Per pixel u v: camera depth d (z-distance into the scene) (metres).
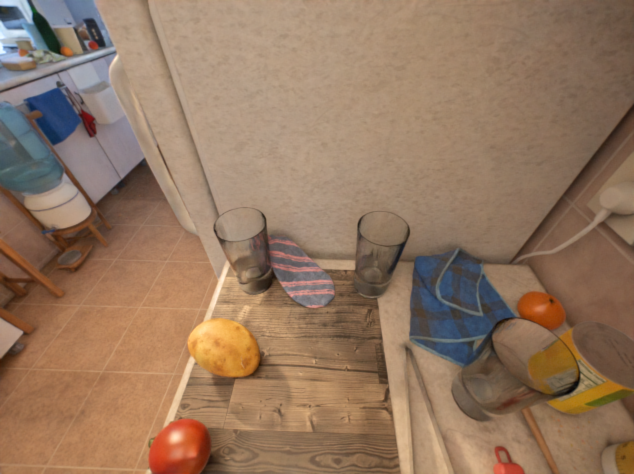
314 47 0.299
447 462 0.296
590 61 0.301
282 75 0.320
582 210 0.422
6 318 1.236
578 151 0.375
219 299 0.453
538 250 0.507
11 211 1.471
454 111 0.343
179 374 1.211
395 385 0.362
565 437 0.322
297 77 0.321
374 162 0.396
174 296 1.505
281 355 0.387
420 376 0.355
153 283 1.567
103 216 1.826
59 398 1.138
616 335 0.309
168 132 0.373
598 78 0.312
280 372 0.371
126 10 0.281
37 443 1.028
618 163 0.371
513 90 0.324
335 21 0.283
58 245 1.691
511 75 0.313
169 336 1.338
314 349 0.394
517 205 0.444
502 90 0.324
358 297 0.459
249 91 0.333
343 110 0.346
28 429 1.060
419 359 0.387
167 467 0.250
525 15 0.275
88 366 1.232
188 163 0.407
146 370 1.222
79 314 1.419
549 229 0.483
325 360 0.383
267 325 0.420
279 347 0.396
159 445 0.263
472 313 0.426
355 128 0.362
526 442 0.318
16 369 1.219
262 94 0.335
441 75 0.315
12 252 1.253
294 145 0.381
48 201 1.439
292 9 0.277
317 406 0.342
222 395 0.350
